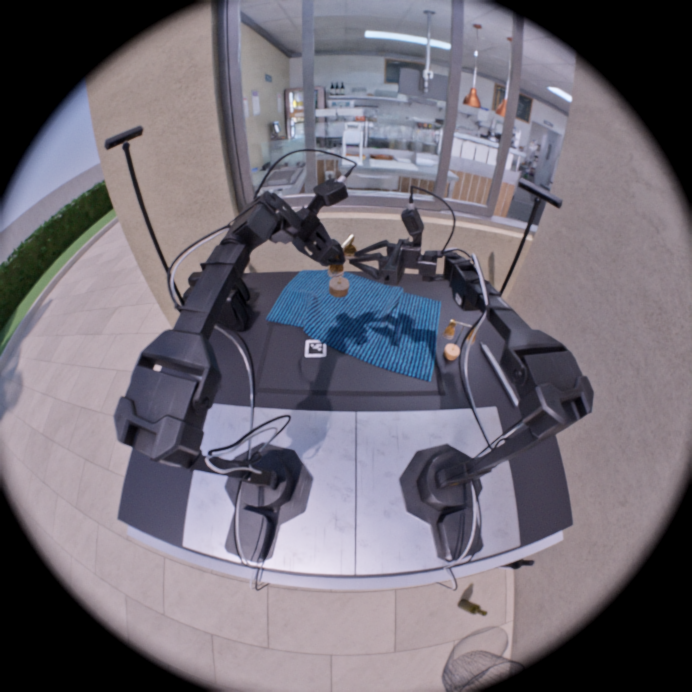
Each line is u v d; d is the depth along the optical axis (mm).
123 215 831
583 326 699
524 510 482
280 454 589
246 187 899
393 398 721
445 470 423
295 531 477
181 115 562
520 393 239
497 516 474
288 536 468
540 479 531
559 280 822
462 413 667
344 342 845
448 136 725
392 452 604
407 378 763
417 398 720
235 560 415
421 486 512
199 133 640
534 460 571
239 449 599
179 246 1016
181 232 962
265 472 412
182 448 184
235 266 288
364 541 464
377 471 574
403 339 855
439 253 447
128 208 812
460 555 387
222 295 275
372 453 604
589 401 193
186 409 195
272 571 419
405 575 418
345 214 988
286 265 1140
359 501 527
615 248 489
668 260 270
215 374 230
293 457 586
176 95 488
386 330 854
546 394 202
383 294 1000
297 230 386
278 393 727
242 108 638
